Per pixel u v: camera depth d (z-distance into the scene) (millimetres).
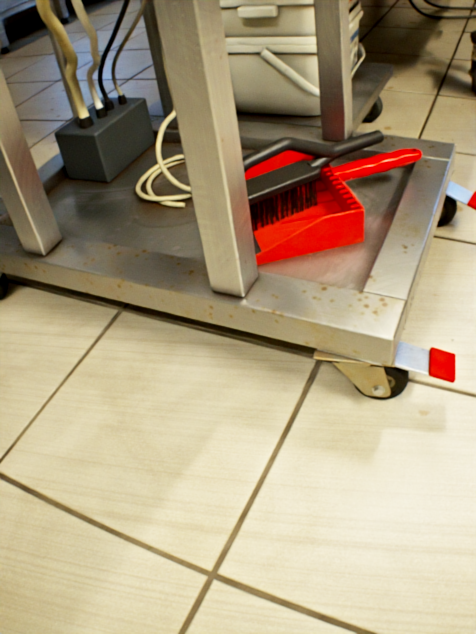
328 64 752
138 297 658
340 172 713
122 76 1644
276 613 469
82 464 619
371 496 543
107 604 493
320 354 581
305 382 667
